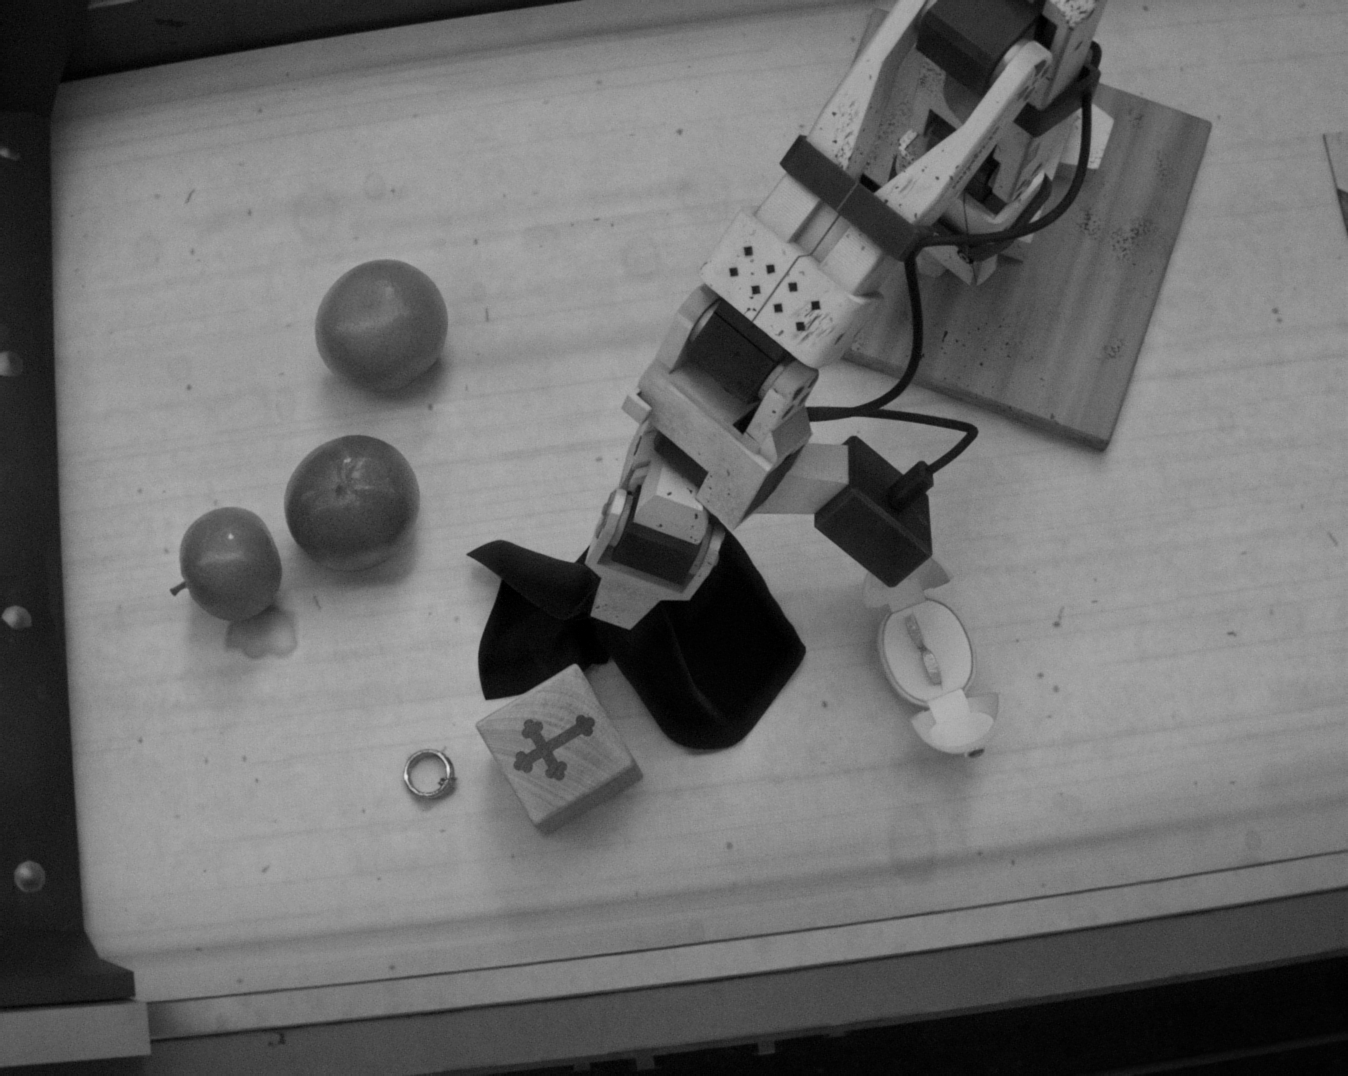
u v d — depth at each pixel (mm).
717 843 812
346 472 805
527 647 817
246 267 884
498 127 893
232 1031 743
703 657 829
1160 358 851
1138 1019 1707
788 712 823
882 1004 735
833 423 852
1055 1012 1712
